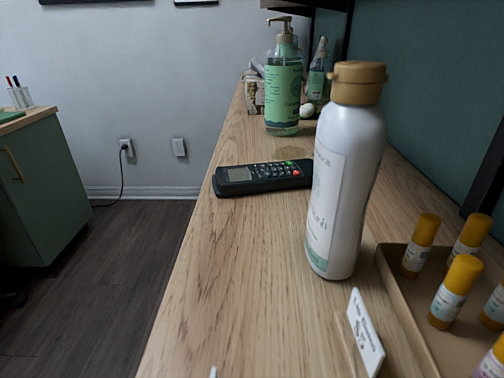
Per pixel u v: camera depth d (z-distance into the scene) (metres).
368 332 0.181
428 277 0.261
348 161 0.198
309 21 1.436
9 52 1.594
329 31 1.034
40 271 1.389
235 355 0.207
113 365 1.033
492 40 0.315
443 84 0.398
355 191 0.211
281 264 0.285
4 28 1.531
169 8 1.442
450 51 0.384
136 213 1.884
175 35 1.505
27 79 1.667
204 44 1.520
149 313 1.218
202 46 1.526
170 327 0.228
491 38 0.316
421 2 0.452
